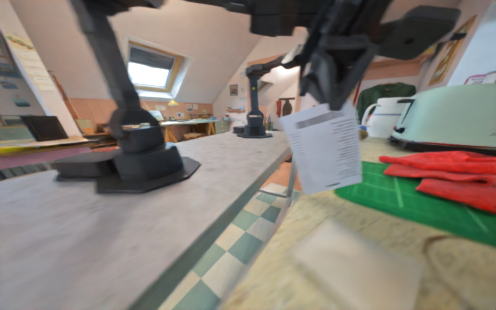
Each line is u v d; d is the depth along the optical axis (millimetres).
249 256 805
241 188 272
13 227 184
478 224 128
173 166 322
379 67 1735
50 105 1190
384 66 1709
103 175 315
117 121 253
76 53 1466
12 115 1759
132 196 249
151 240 164
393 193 176
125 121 261
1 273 131
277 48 2309
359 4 124
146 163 281
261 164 393
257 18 209
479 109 279
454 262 99
